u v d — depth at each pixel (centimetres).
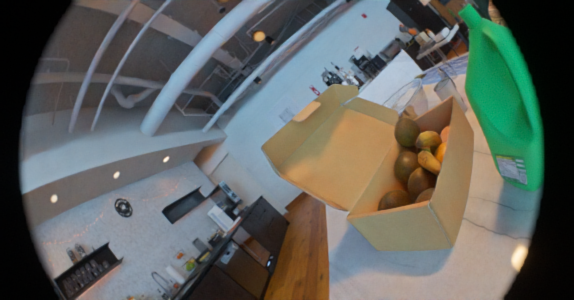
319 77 510.0
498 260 10.7
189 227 323.8
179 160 404.1
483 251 15.2
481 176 25.7
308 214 419.9
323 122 59.9
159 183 338.9
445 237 22.7
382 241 36.6
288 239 385.1
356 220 38.2
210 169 592.8
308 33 441.2
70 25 63.5
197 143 418.9
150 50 239.1
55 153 109.2
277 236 382.5
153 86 282.2
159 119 285.9
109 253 164.8
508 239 10.8
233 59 405.0
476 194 24.7
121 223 215.1
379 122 56.1
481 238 17.4
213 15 283.8
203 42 247.7
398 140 48.0
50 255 66.3
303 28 398.9
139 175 290.0
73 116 138.2
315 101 55.1
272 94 534.5
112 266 144.8
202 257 248.8
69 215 136.0
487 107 14.6
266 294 248.2
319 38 491.5
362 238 50.2
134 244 211.2
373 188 44.7
